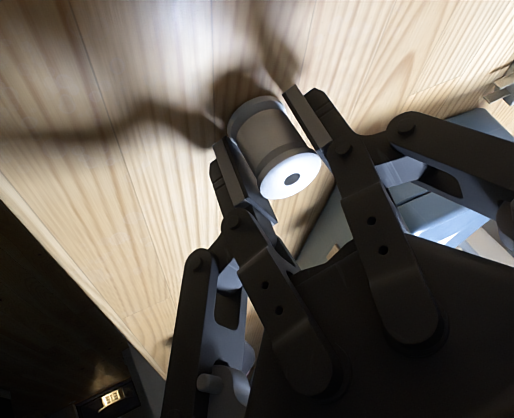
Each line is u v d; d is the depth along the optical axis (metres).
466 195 0.119
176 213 0.210
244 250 0.134
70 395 3.648
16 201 0.149
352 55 0.172
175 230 0.224
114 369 3.633
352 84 0.190
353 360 0.102
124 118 0.141
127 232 0.202
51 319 2.238
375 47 0.175
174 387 0.126
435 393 0.090
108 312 0.272
